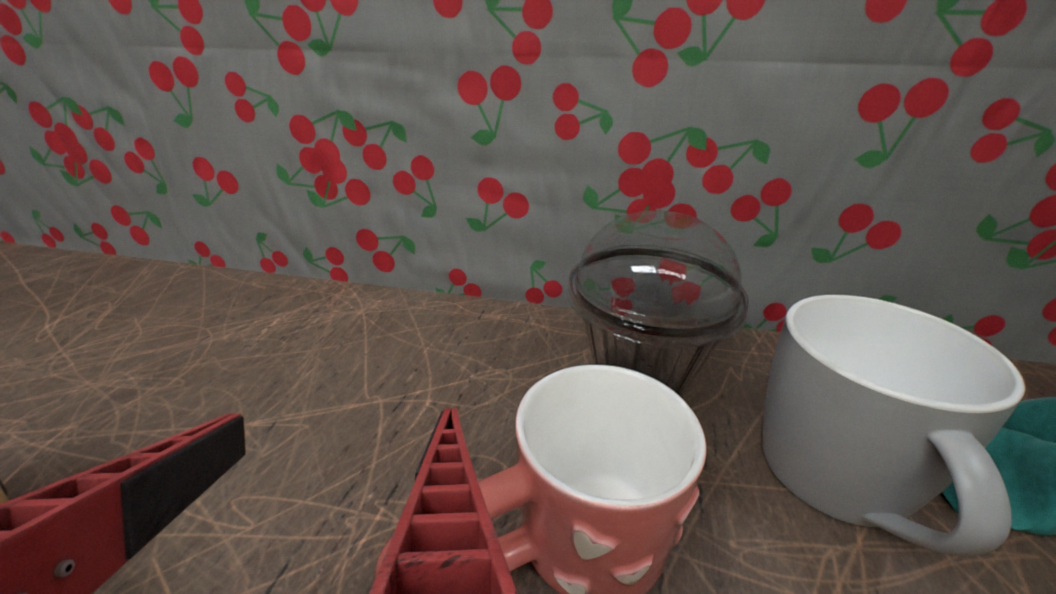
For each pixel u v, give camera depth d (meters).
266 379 0.291
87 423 0.255
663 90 0.289
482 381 0.293
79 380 0.287
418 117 0.329
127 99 0.369
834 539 0.203
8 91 0.388
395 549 0.068
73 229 0.448
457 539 0.077
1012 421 0.236
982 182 0.279
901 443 0.174
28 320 0.346
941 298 0.316
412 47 0.307
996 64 0.251
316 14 0.309
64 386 0.282
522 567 0.189
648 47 0.280
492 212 0.352
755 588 0.184
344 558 0.191
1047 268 0.294
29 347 0.316
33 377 0.289
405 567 0.066
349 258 0.399
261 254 0.416
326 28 0.312
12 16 0.354
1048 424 0.220
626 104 0.298
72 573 0.082
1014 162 0.271
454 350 0.322
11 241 0.474
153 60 0.348
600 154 0.316
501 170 0.335
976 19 0.244
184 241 0.427
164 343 0.323
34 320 0.347
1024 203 0.279
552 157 0.323
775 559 0.194
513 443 0.248
